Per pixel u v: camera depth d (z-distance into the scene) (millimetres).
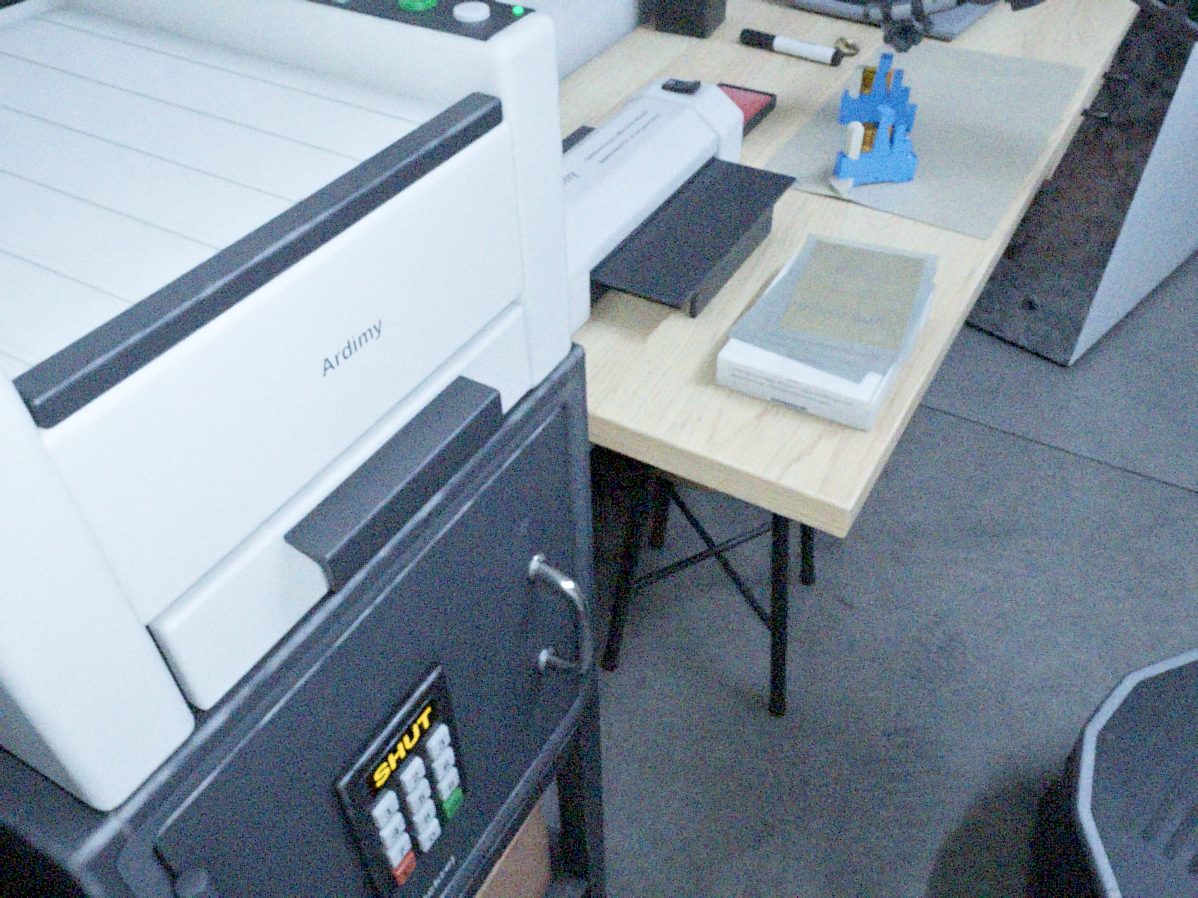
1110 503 1694
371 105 498
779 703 1388
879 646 1489
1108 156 1700
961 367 1968
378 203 425
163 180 446
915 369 787
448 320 497
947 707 1412
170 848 457
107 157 463
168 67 537
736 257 879
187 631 407
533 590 716
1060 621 1518
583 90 1180
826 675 1453
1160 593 1554
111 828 418
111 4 586
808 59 1233
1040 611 1532
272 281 388
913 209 964
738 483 720
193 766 448
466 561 612
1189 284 2159
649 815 1302
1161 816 1033
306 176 448
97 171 453
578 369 653
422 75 497
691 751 1368
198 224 418
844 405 729
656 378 785
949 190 989
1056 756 1355
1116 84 1636
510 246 524
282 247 386
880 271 829
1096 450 1789
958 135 1074
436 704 623
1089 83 1163
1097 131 1693
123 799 412
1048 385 1923
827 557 1617
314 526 442
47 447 326
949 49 1242
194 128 484
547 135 520
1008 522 1666
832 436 732
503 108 485
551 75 504
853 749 1366
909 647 1487
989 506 1693
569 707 872
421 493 476
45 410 321
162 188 441
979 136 1071
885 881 1236
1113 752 1087
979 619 1522
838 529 696
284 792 523
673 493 1500
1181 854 1006
